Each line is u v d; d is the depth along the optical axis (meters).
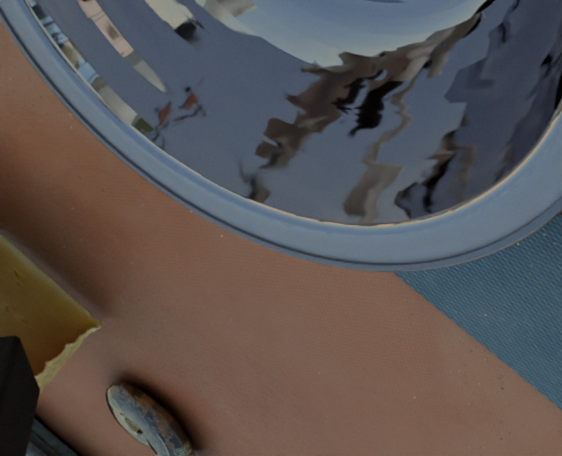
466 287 0.231
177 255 0.299
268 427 0.336
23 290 0.338
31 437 0.453
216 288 0.298
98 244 0.322
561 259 0.208
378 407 0.288
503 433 0.260
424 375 0.265
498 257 0.219
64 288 0.359
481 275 0.225
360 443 0.306
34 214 0.335
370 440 0.302
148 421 0.366
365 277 0.254
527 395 0.245
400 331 0.259
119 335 0.357
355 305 0.264
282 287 0.278
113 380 0.386
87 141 0.289
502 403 0.253
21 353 0.071
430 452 0.287
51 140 0.299
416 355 0.262
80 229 0.323
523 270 0.217
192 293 0.307
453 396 0.263
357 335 0.272
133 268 0.319
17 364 0.070
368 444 0.304
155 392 0.371
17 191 0.331
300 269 0.268
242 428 0.348
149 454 0.412
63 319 0.340
